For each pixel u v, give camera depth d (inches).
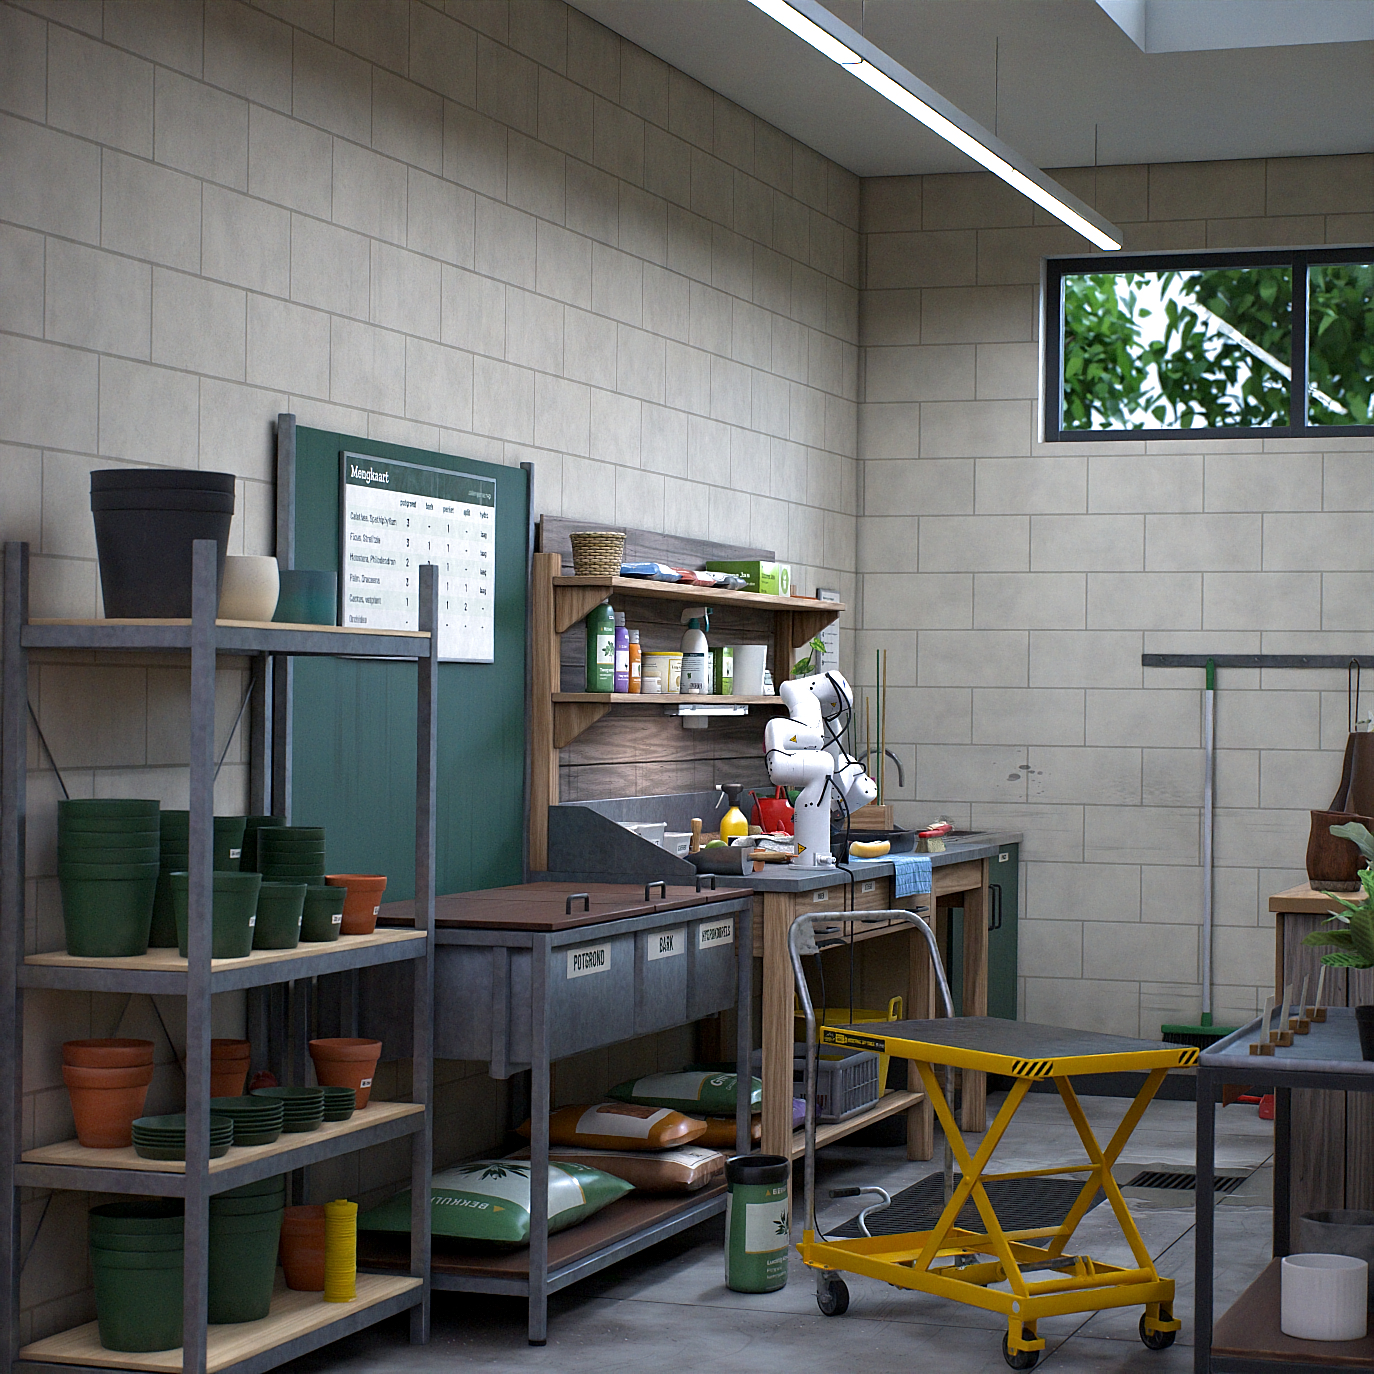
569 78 321.13
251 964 220.17
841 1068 325.57
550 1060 261.93
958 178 419.75
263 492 256.64
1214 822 407.40
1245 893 405.96
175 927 229.39
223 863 237.70
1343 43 335.43
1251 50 339.55
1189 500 408.83
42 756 224.08
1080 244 414.02
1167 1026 407.00
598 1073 331.94
